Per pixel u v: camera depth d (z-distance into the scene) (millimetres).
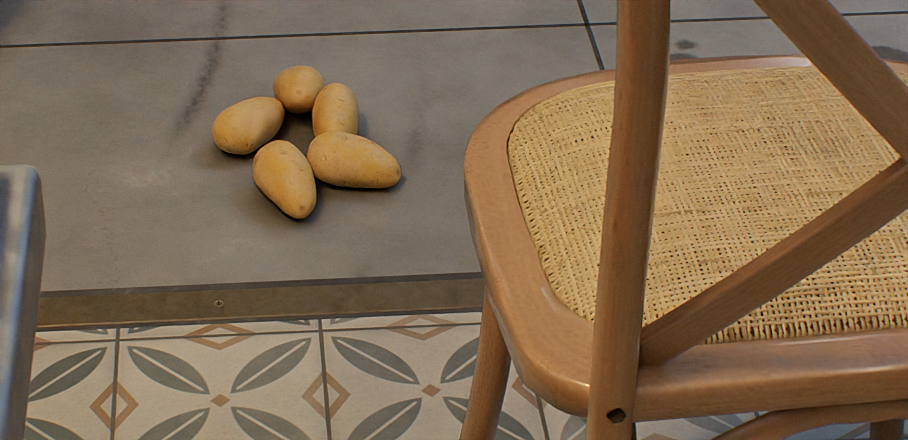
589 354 1210
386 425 1841
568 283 1265
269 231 2102
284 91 2240
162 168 2205
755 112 1389
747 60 1504
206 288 2018
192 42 2439
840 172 1324
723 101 1402
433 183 2177
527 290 1264
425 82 2357
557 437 1826
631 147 1067
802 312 1230
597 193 1318
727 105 1396
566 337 1224
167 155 2227
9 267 785
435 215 2126
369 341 1946
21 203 823
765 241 1264
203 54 2414
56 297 2005
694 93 1414
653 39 1020
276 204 2118
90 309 1988
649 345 1186
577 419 1847
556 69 2380
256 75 2372
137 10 2507
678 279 1244
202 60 2402
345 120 2198
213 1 2526
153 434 1832
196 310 1986
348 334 1955
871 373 1198
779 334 1225
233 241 2088
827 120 1378
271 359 1923
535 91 1468
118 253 2071
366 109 2306
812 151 1346
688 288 1238
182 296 2005
